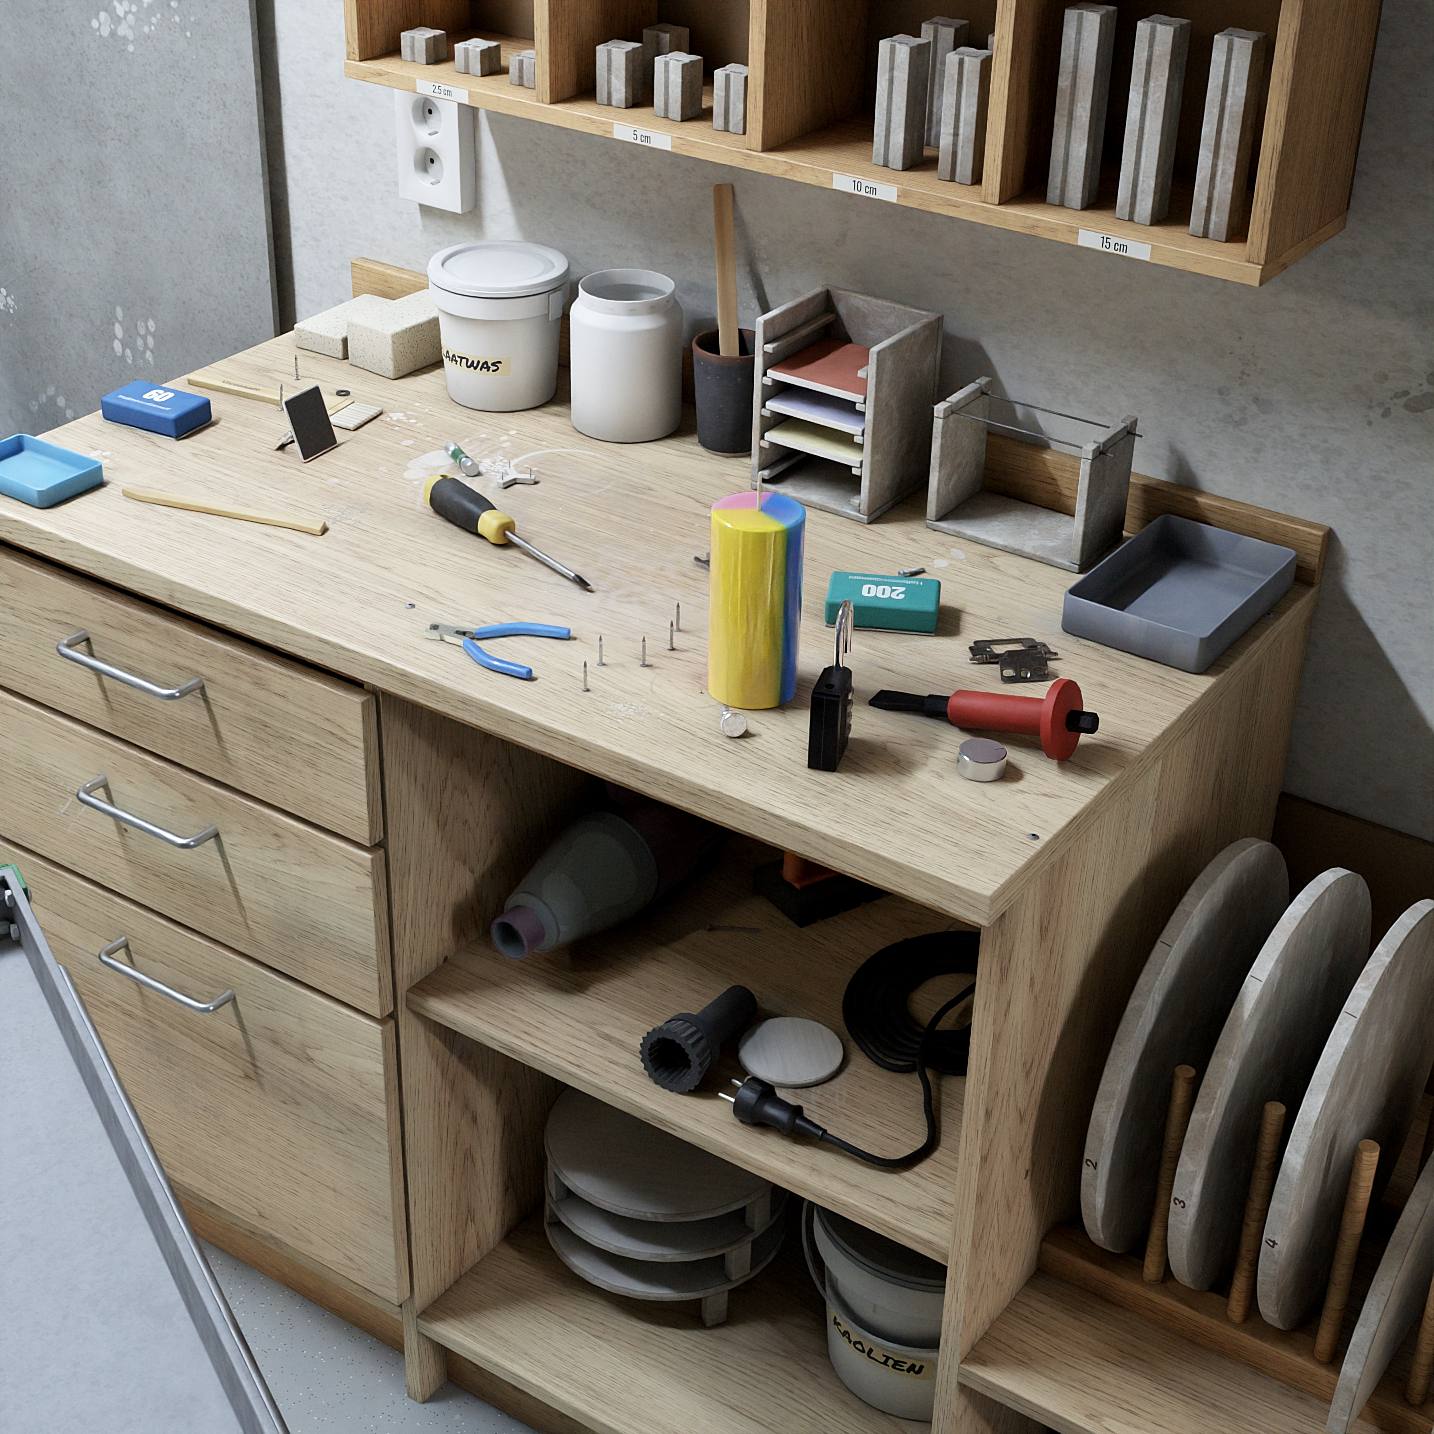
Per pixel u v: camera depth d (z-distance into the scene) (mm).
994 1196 1761
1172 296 1946
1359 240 1833
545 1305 2247
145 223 2594
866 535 2027
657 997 2044
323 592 1913
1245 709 1911
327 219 2475
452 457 2133
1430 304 1822
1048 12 1785
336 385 2291
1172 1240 1742
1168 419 1995
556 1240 2253
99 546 1976
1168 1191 1802
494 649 1836
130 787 2106
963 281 2056
